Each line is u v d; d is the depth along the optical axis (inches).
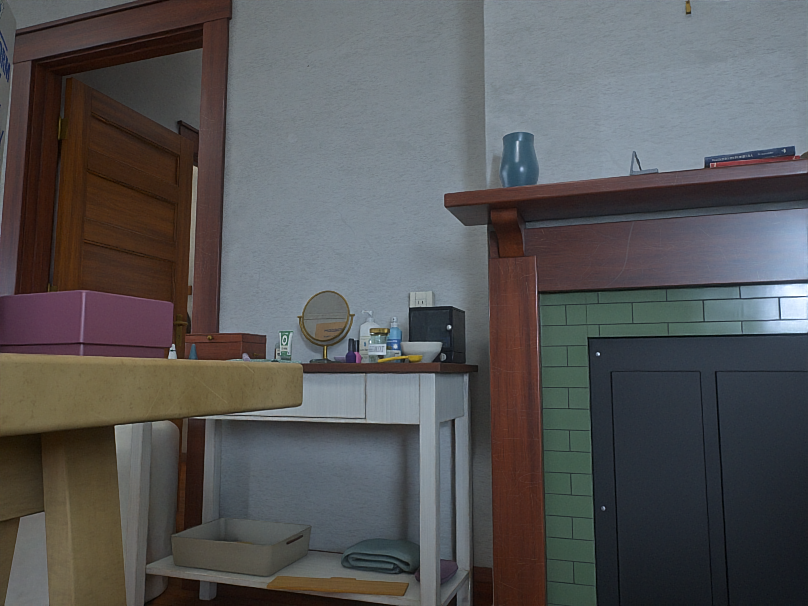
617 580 56.99
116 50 101.67
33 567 67.97
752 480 54.16
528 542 57.74
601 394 59.19
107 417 11.26
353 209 83.42
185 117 148.19
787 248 53.62
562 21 63.90
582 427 58.68
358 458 79.35
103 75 124.85
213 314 87.92
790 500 53.08
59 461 16.06
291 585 64.56
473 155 78.74
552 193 54.22
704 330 56.18
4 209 103.63
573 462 58.60
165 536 82.32
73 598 15.47
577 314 59.95
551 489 58.98
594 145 61.48
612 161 60.75
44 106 106.89
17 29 106.68
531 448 58.57
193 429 86.93
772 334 55.20
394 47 84.06
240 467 84.75
